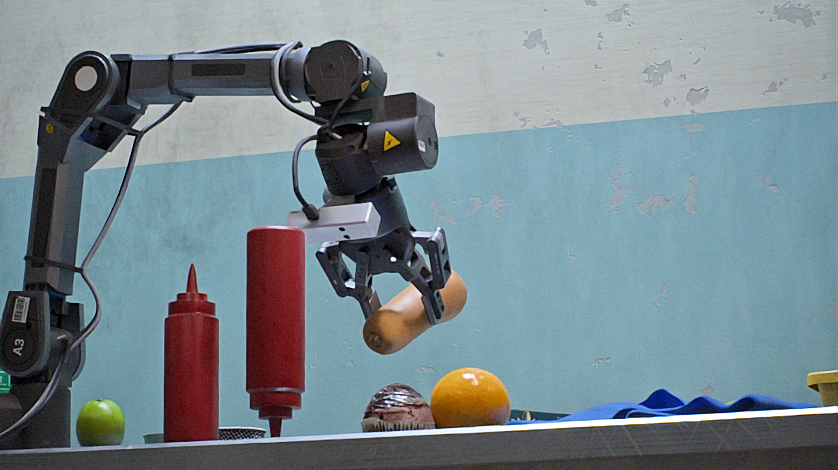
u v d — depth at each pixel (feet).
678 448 6.570
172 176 9.951
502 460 6.732
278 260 7.392
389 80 9.705
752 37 9.229
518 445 6.724
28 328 8.092
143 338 9.857
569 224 9.336
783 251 9.032
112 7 10.199
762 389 8.960
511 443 6.732
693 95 9.265
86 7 10.242
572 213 9.341
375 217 7.713
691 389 9.052
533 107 9.476
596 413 7.323
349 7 9.825
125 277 9.937
